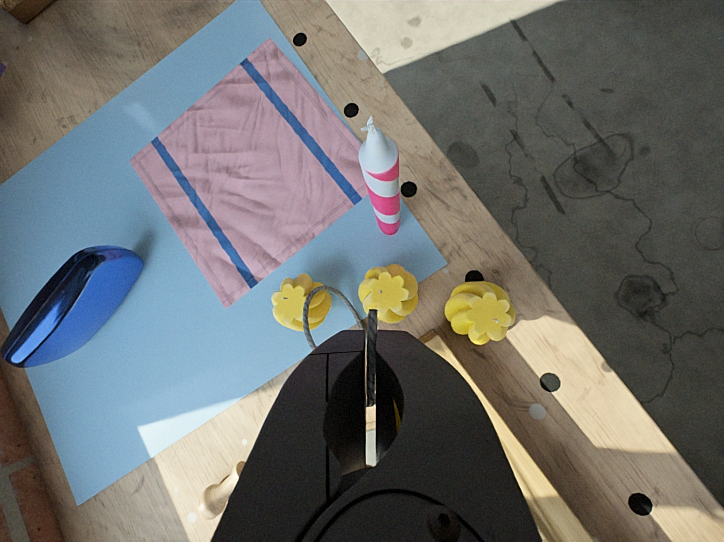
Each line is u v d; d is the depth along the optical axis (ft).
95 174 1.201
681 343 3.251
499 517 0.177
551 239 3.571
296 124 1.072
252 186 1.076
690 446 3.146
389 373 0.330
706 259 3.293
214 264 1.069
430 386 0.287
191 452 1.018
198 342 1.052
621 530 0.799
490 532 0.170
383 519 0.177
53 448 1.107
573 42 3.767
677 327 3.272
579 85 3.702
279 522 0.177
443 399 0.269
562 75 3.748
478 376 0.894
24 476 1.077
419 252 0.957
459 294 0.789
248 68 1.130
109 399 1.086
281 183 1.058
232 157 1.102
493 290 0.786
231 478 0.924
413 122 1.009
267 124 1.092
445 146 3.899
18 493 1.045
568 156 3.637
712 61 3.488
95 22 1.288
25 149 1.279
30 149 1.275
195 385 1.037
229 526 0.176
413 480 0.199
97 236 1.169
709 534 0.768
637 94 3.582
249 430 0.993
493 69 3.900
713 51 3.497
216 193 1.097
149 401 1.059
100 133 1.218
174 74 1.188
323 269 1.004
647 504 0.794
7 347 0.902
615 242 3.456
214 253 1.073
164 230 1.122
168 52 1.209
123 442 1.059
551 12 3.852
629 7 3.701
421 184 0.983
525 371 0.875
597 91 3.660
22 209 1.243
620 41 3.676
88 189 1.199
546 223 3.599
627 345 3.330
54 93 1.285
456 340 0.915
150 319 1.092
